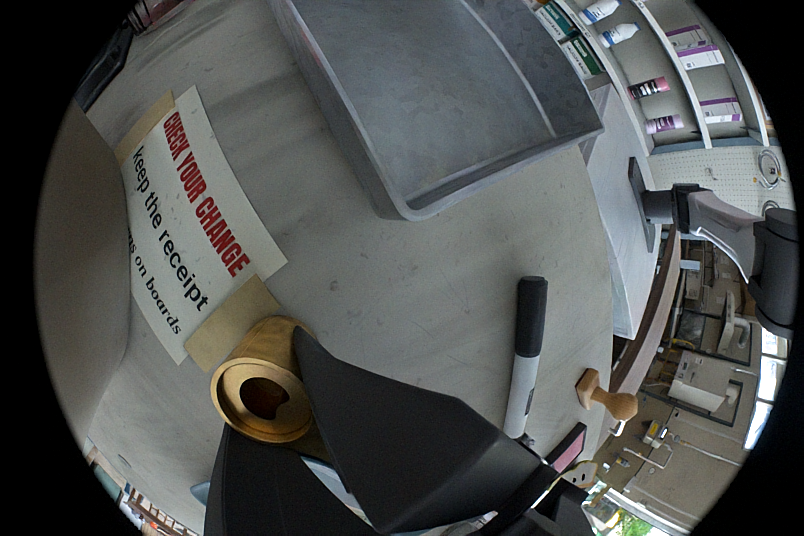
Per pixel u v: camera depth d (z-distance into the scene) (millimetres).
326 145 87
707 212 113
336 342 96
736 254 60
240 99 67
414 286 107
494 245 122
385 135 93
